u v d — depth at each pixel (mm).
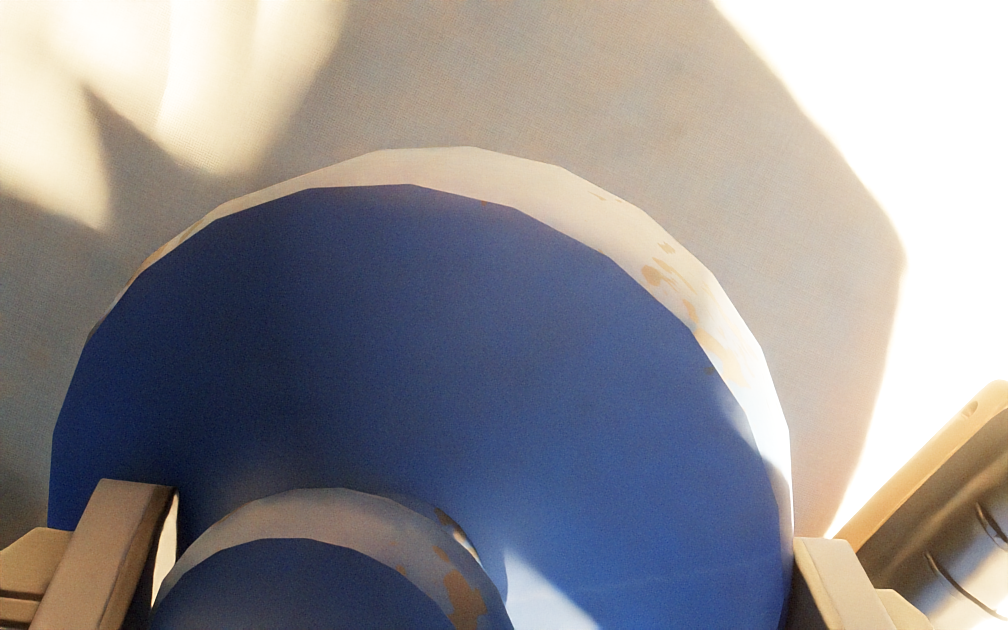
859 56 273
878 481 295
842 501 292
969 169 288
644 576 116
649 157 261
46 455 225
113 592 87
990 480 254
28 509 225
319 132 235
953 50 281
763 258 274
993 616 256
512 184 115
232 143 229
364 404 110
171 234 228
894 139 280
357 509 91
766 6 264
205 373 107
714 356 116
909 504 265
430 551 92
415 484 111
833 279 281
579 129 254
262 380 108
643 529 115
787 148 271
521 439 112
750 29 263
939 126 283
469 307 110
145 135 223
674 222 265
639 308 113
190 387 107
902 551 256
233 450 108
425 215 109
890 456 295
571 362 112
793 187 274
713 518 116
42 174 216
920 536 256
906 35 276
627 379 113
